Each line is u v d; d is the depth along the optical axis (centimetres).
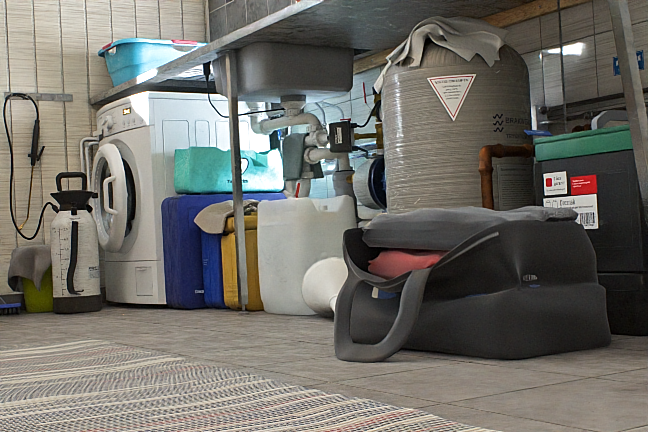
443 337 187.9
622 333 206.4
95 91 434.9
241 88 328.7
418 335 193.8
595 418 120.5
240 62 327.5
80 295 374.6
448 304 186.9
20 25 418.3
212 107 389.1
